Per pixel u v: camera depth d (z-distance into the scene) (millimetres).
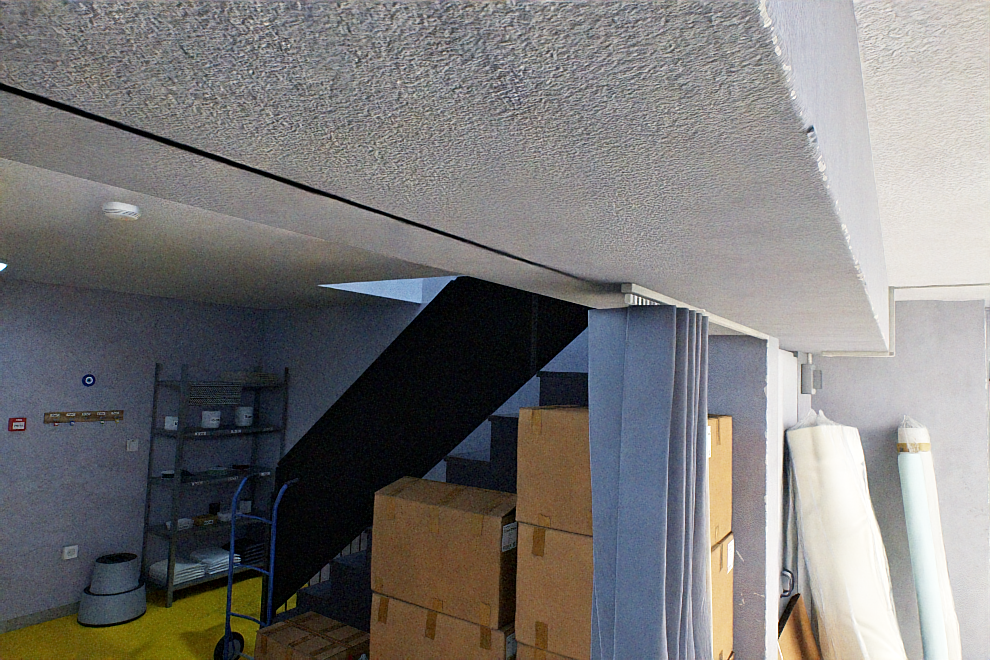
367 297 4507
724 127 417
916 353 3583
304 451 3872
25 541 4200
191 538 5180
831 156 534
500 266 1003
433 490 2724
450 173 536
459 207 648
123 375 4739
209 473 5109
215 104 410
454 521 2513
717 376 2381
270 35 321
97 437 4582
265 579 3971
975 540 3372
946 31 875
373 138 461
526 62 339
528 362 3045
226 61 351
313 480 3807
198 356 5246
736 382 2341
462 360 3264
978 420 3405
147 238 2590
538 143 459
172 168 550
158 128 456
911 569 3516
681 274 1018
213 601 4756
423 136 453
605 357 1171
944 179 1498
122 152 512
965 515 3404
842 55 651
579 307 2918
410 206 651
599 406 1171
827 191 551
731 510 2288
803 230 693
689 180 532
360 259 2914
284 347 5609
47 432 4314
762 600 2234
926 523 3241
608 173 521
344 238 826
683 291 1217
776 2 297
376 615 2694
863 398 3708
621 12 290
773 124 410
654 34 307
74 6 301
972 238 2078
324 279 3639
